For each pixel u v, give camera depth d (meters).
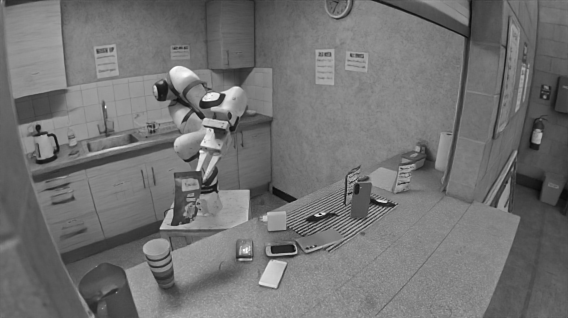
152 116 2.752
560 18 2.494
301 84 2.594
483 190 1.505
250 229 1.116
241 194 1.531
